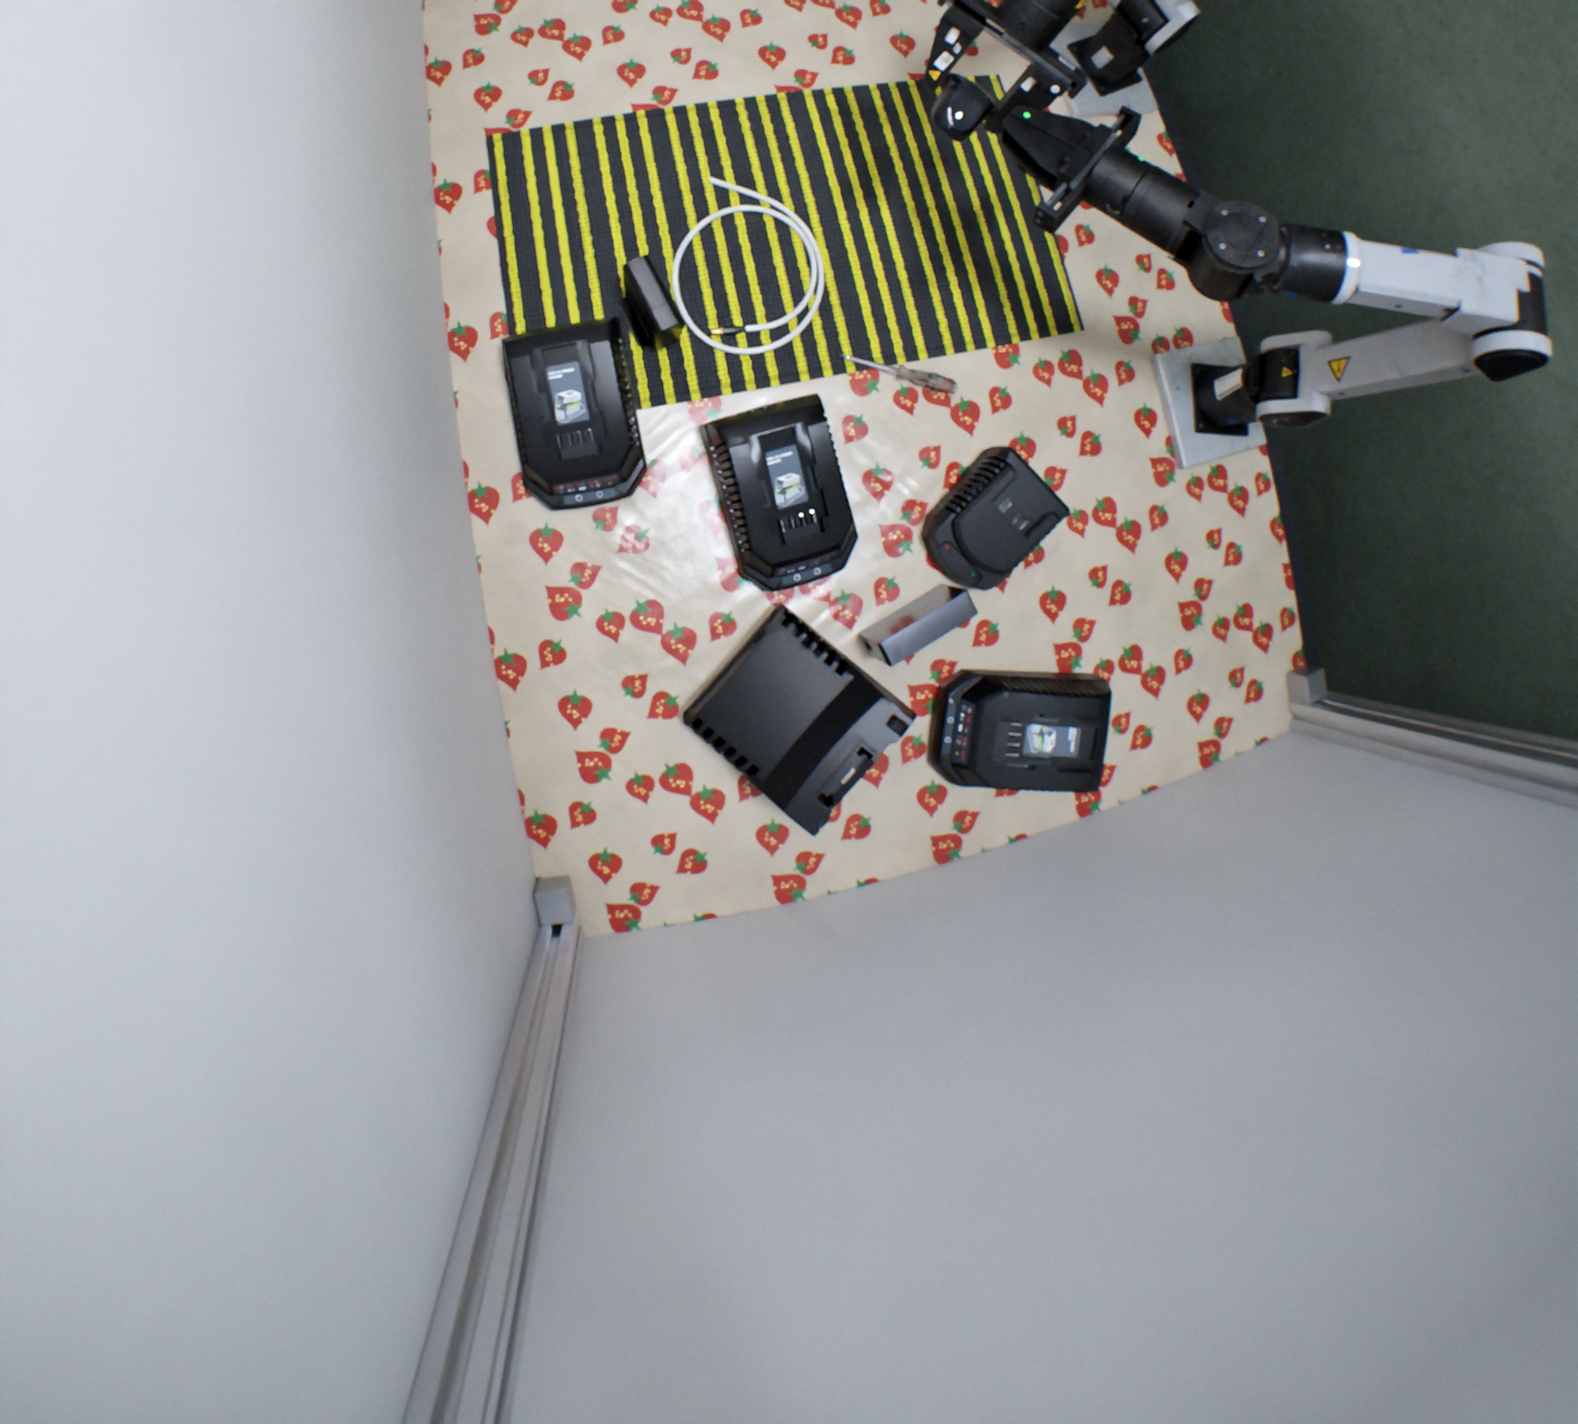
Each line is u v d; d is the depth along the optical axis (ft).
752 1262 0.859
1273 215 3.371
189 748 0.760
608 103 2.871
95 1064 0.441
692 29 2.951
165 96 0.949
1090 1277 0.666
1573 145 1.689
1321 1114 0.782
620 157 2.810
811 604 2.471
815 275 2.693
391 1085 0.921
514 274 2.708
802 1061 1.421
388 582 1.603
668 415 2.609
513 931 1.840
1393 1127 0.682
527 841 2.275
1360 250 1.376
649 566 2.498
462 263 2.725
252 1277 0.466
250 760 0.883
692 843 2.288
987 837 2.279
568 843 2.286
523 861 2.157
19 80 0.638
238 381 1.092
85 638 0.637
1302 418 2.069
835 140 2.835
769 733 2.111
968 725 2.233
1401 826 1.470
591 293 2.693
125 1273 0.346
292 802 0.956
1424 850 1.328
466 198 2.781
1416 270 1.323
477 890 1.650
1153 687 2.387
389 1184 0.787
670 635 2.448
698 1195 1.043
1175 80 3.931
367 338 1.771
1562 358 1.852
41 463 0.628
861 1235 0.878
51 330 0.672
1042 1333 0.598
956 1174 0.968
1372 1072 0.810
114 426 0.762
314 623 1.191
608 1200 1.052
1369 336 1.798
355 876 1.071
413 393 2.103
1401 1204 0.550
